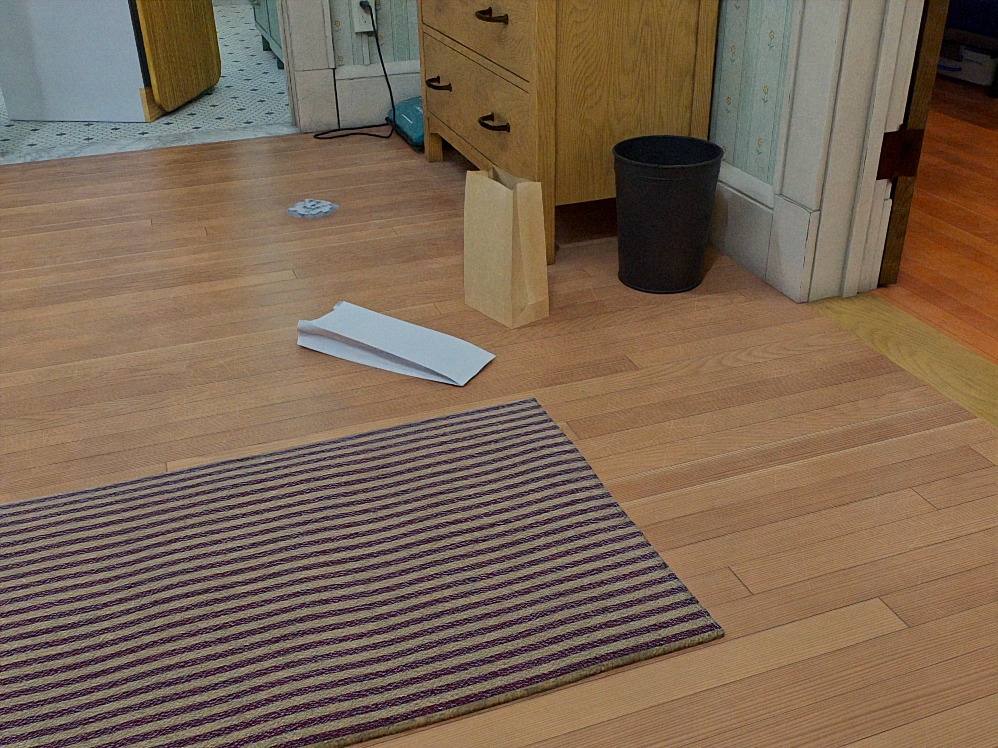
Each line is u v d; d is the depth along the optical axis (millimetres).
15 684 1098
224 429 1573
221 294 2038
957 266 2097
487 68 2210
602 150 2070
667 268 1968
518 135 2104
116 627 1174
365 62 3100
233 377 1724
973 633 1148
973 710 1049
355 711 1050
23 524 1347
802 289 1931
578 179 2081
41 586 1241
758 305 1944
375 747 1021
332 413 1611
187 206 2527
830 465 1455
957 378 1665
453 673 1094
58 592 1231
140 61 3186
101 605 1209
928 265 2104
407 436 1526
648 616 1168
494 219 1822
